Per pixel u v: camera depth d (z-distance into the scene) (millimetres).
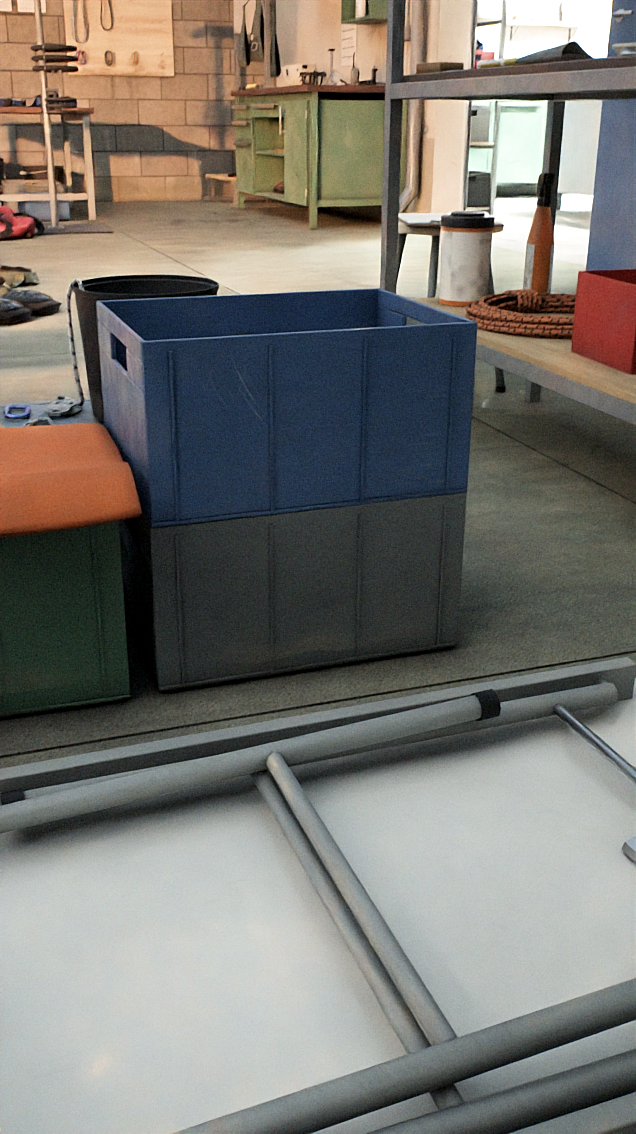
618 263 4720
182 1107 736
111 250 5849
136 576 1385
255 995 831
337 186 6999
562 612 1566
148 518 1258
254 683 1364
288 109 7079
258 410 1235
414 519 1355
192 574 1283
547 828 1029
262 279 4815
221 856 987
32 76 8741
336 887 892
